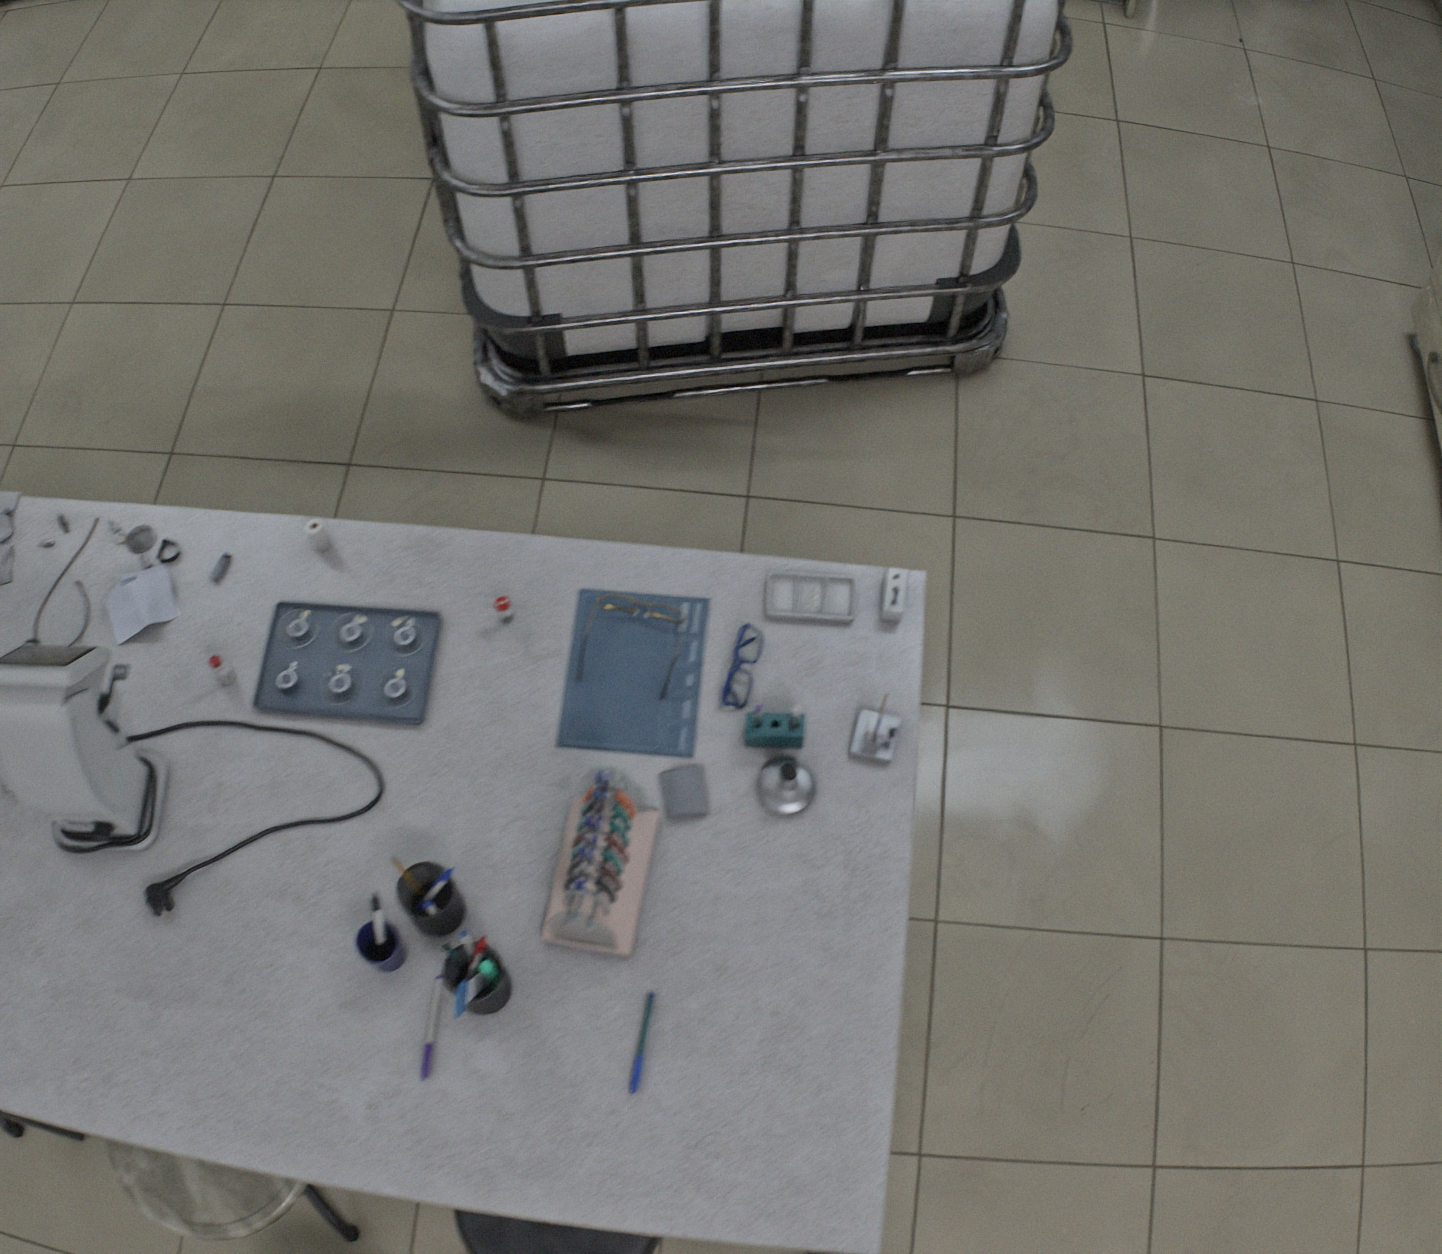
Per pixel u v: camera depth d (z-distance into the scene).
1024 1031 2.604
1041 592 3.011
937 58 2.390
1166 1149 2.493
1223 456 3.160
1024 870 2.744
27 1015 1.877
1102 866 2.743
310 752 2.055
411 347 3.321
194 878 1.970
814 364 3.160
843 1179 1.781
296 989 1.900
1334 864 2.728
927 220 2.773
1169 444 3.175
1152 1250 2.408
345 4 3.926
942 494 3.120
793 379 3.236
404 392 3.263
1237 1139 2.493
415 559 2.193
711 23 2.246
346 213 3.525
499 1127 1.817
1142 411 3.215
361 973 1.910
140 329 3.378
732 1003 1.888
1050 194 3.520
